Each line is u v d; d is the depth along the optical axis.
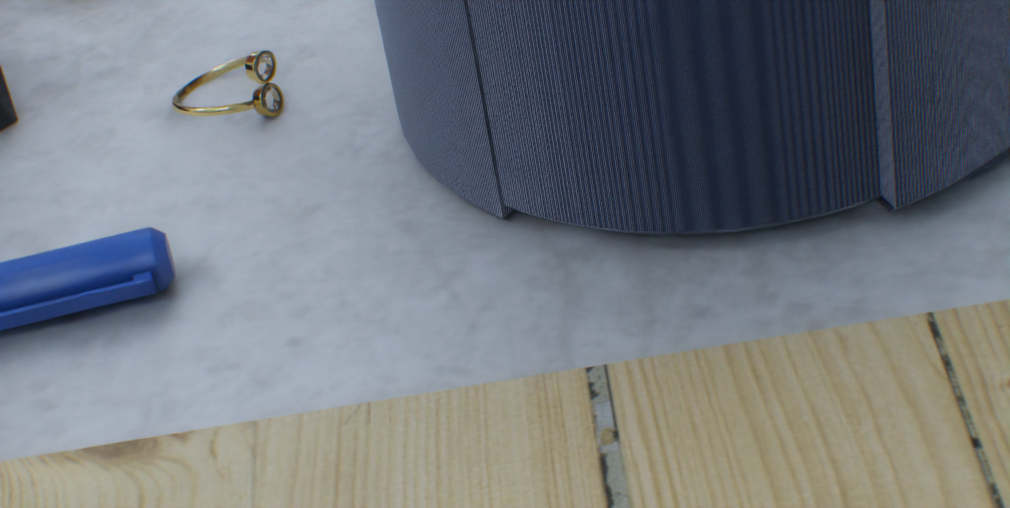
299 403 0.335
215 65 0.418
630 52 0.329
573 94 0.337
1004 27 0.340
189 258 0.369
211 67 0.417
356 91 0.403
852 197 0.345
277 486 0.319
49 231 0.381
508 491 0.311
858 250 0.345
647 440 0.315
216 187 0.385
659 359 0.329
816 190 0.343
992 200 0.350
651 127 0.336
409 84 0.367
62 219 0.384
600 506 0.306
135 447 0.330
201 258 0.368
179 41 0.427
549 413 0.323
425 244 0.363
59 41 0.434
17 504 0.324
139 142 0.400
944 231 0.346
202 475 0.323
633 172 0.342
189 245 0.372
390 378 0.336
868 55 0.332
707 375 0.325
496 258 0.357
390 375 0.337
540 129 0.344
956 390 0.314
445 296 0.351
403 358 0.340
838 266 0.342
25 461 0.331
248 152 0.392
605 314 0.341
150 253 0.355
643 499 0.306
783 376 0.322
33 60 0.429
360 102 0.400
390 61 0.375
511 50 0.338
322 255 0.364
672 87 0.331
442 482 0.314
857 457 0.306
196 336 0.352
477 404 0.327
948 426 0.309
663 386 0.324
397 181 0.378
